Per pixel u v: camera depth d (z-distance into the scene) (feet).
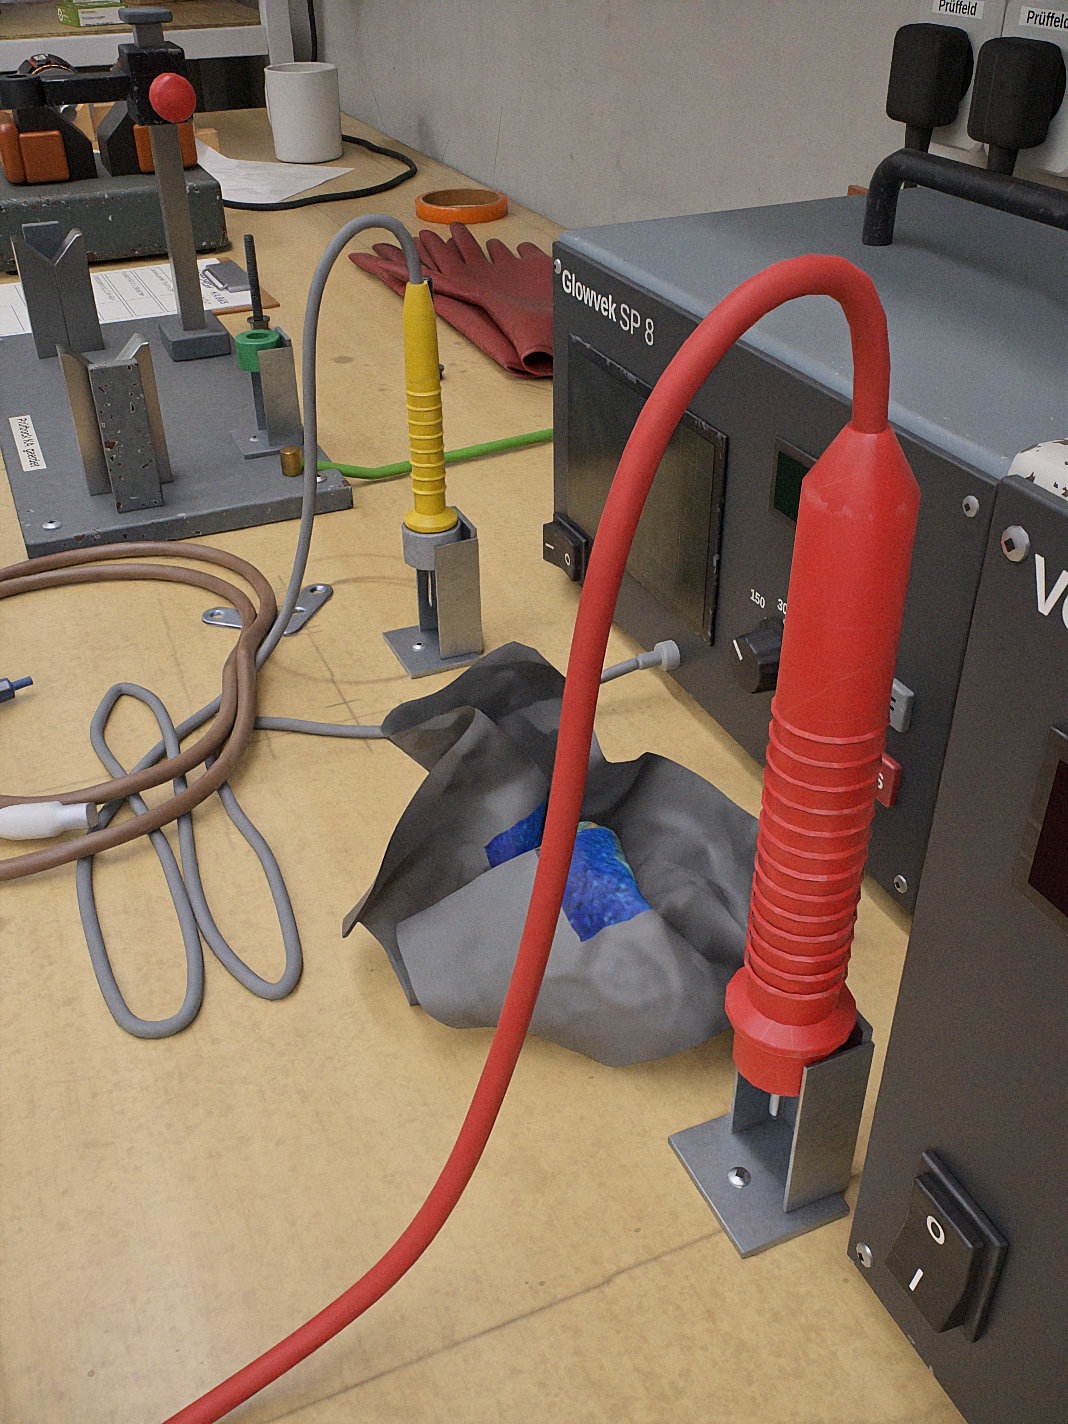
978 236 1.770
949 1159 0.889
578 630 0.764
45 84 2.562
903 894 1.399
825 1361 1.024
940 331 1.432
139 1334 1.049
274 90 4.809
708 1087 1.251
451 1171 0.960
